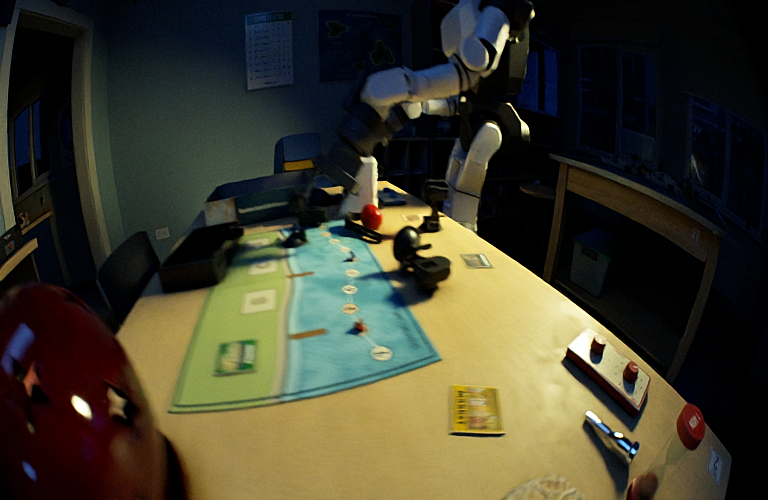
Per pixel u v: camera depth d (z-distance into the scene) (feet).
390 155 8.749
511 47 2.401
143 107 5.656
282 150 7.427
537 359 1.053
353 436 0.849
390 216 2.788
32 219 4.237
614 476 0.480
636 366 0.719
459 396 0.951
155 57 5.315
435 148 9.195
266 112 7.148
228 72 6.377
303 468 0.740
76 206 5.361
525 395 0.905
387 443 0.821
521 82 2.560
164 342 1.192
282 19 6.329
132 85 5.263
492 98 2.744
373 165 2.597
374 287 1.654
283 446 0.804
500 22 1.796
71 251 5.604
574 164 3.810
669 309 3.240
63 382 0.224
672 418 0.487
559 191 4.410
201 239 2.173
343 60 7.311
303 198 2.141
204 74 6.129
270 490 0.661
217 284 1.704
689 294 3.351
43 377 0.179
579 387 0.860
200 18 5.480
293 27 6.557
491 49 1.801
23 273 1.482
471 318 1.363
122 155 5.779
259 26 6.184
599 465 0.547
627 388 0.703
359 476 0.722
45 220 4.405
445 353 1.169
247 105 6.892
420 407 0.939
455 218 3.208
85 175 4.361
